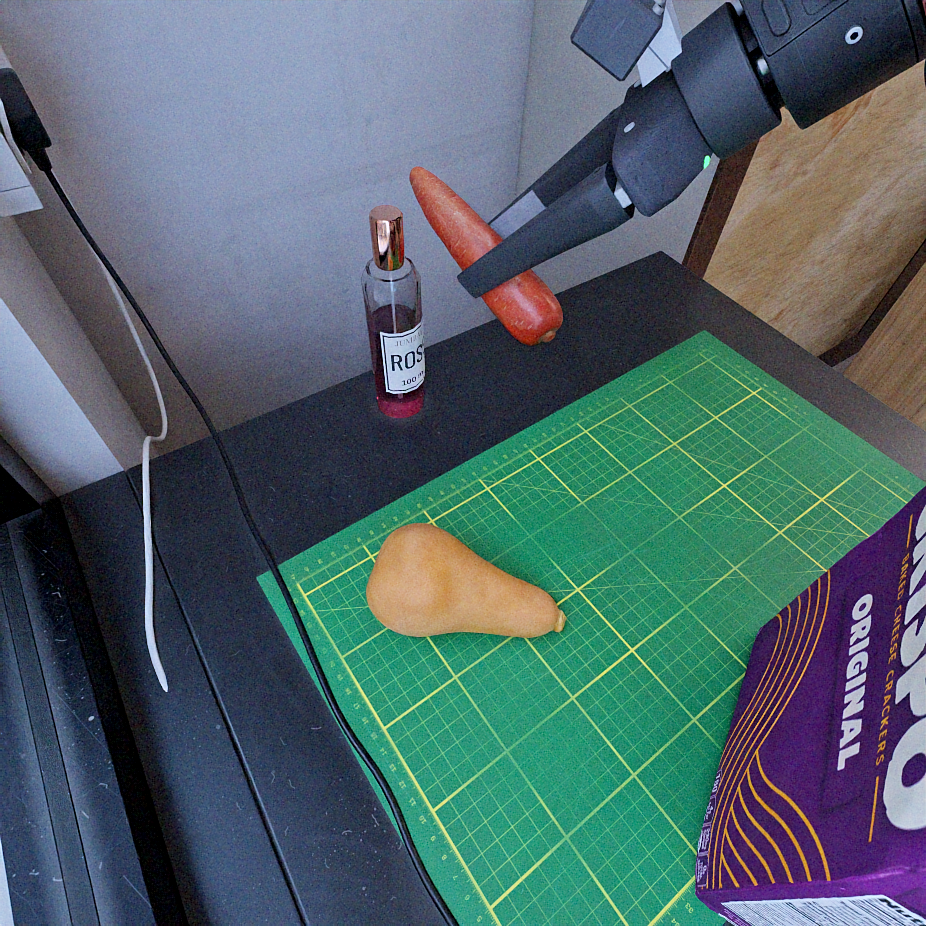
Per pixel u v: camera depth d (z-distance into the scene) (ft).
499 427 1.600
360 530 1.384
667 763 1.104
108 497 1.428
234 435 1.555
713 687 1.191
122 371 2.489
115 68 1.819
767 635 1.163
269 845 1.016
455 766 1.089
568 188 1.304
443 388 1.682
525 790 1.070
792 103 0.916
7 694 1.039
